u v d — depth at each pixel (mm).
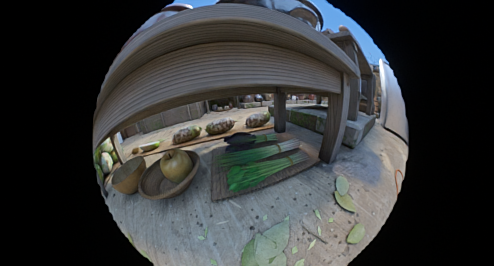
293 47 99
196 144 524
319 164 276
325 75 140
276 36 75
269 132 589
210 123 585
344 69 127
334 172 228
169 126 1349
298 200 181
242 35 73
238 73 101
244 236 124
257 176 226
